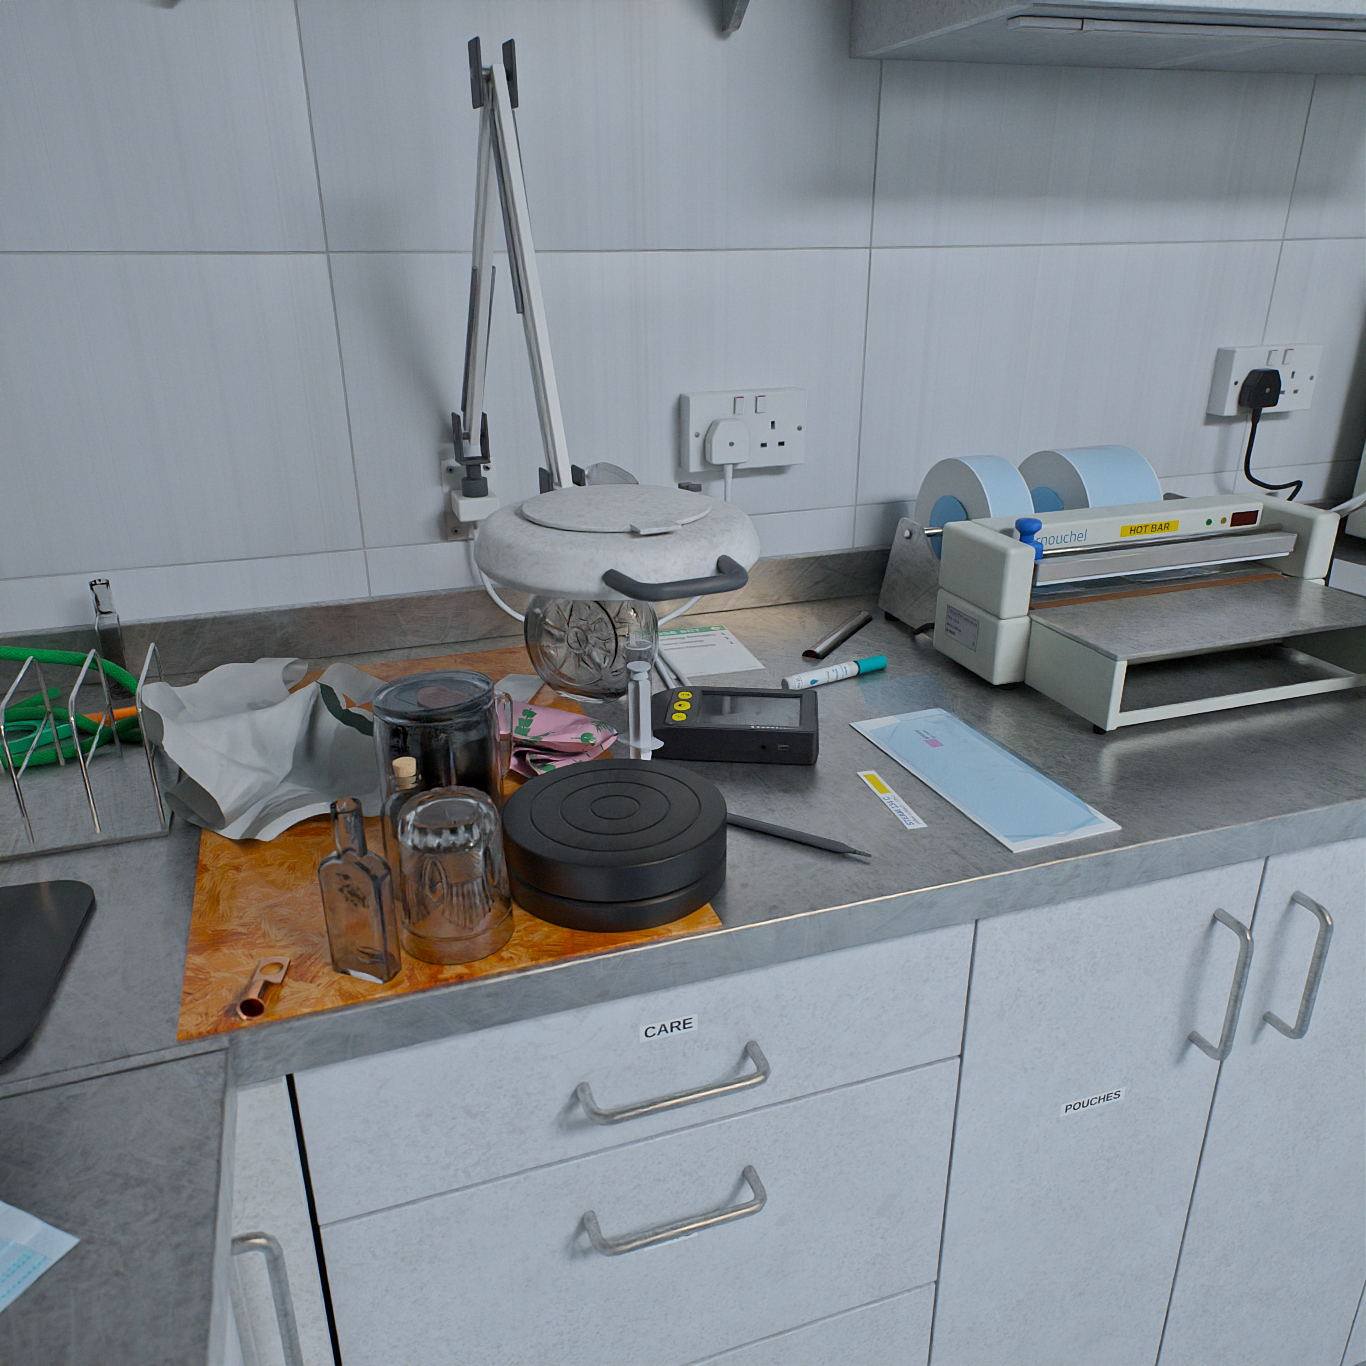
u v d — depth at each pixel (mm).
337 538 1186
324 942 717
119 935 731
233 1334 683
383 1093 718
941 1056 882
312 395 1127
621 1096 786
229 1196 564
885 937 781
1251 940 899
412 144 1076
